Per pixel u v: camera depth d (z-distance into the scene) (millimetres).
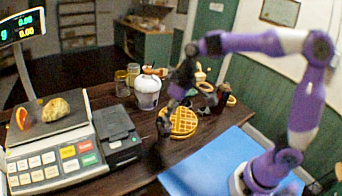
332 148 896
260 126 1714
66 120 399
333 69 795
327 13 704
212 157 465
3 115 436
